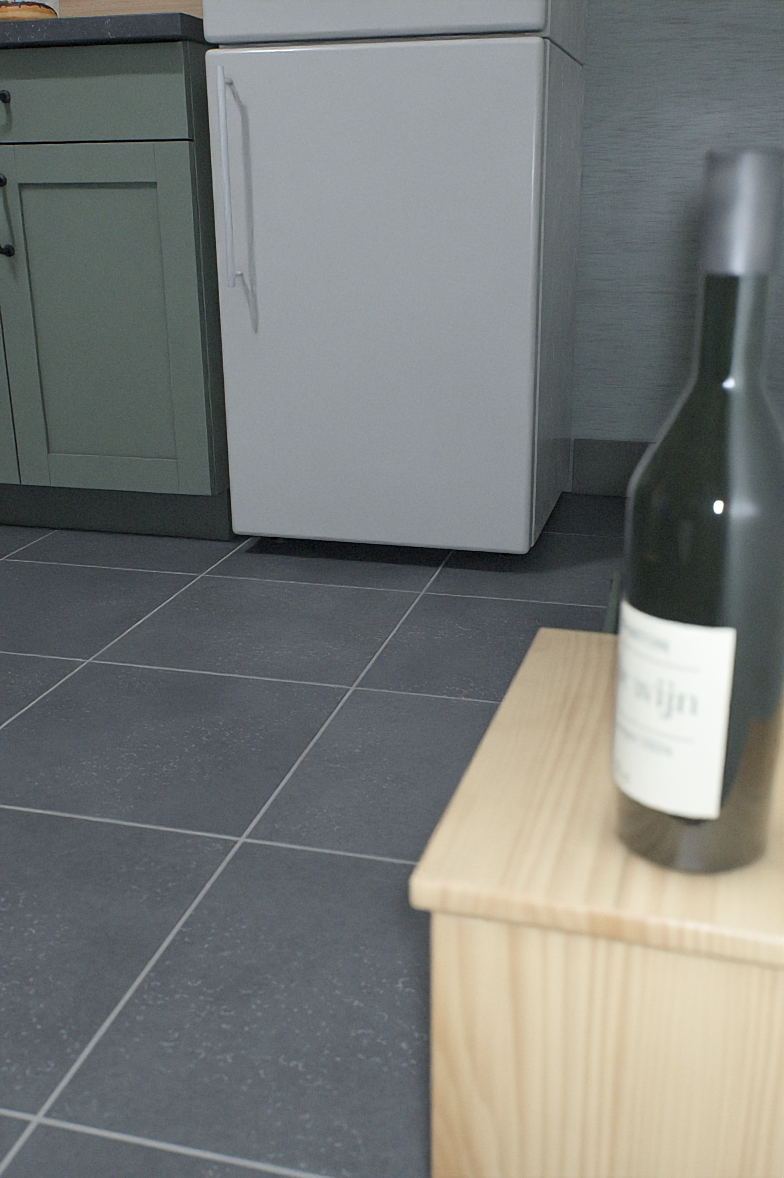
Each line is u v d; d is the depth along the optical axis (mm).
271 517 2105
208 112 1903
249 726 1475
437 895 511
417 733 1452
